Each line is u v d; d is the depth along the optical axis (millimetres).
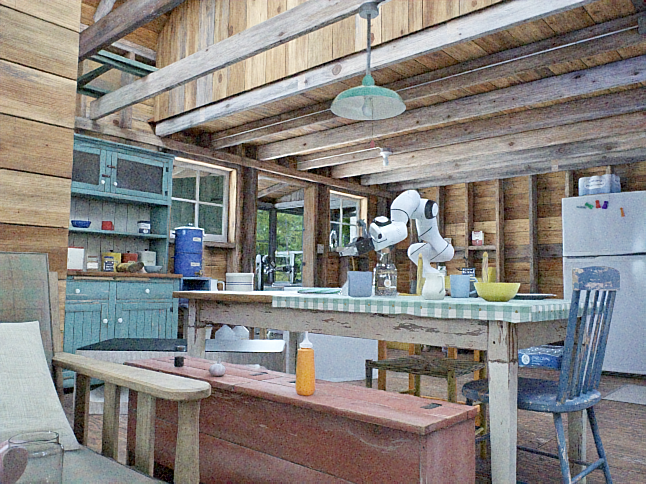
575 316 1633
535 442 2763
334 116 4230
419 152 5826
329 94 4157
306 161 6099
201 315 2624
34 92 1655
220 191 5972
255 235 5707
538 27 3025
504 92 3945
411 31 3035
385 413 1464
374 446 1461
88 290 3868
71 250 3967
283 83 3753
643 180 5620
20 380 1207
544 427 3061
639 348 4688
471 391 1837
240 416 1836
